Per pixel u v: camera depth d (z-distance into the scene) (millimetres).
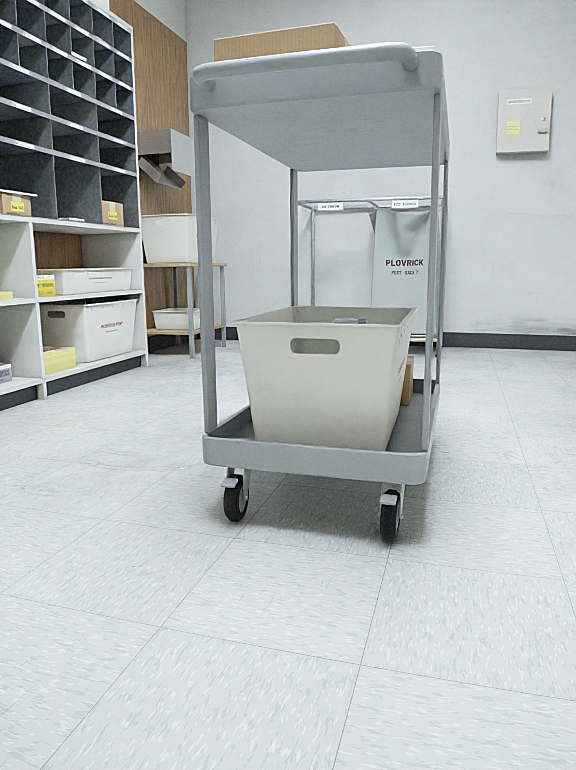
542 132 3344
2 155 2387
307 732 655
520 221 3550
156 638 828
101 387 2600
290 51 1029
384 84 939
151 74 3512
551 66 3330
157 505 1301
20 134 2347
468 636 826
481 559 1047
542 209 3500
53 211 2373
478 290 3703
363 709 689
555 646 798
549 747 624
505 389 2495
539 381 2663
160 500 1329
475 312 3735
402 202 3274
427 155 1489
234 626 857
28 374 2361
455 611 888
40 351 2323
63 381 2526
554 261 3539
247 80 1001
